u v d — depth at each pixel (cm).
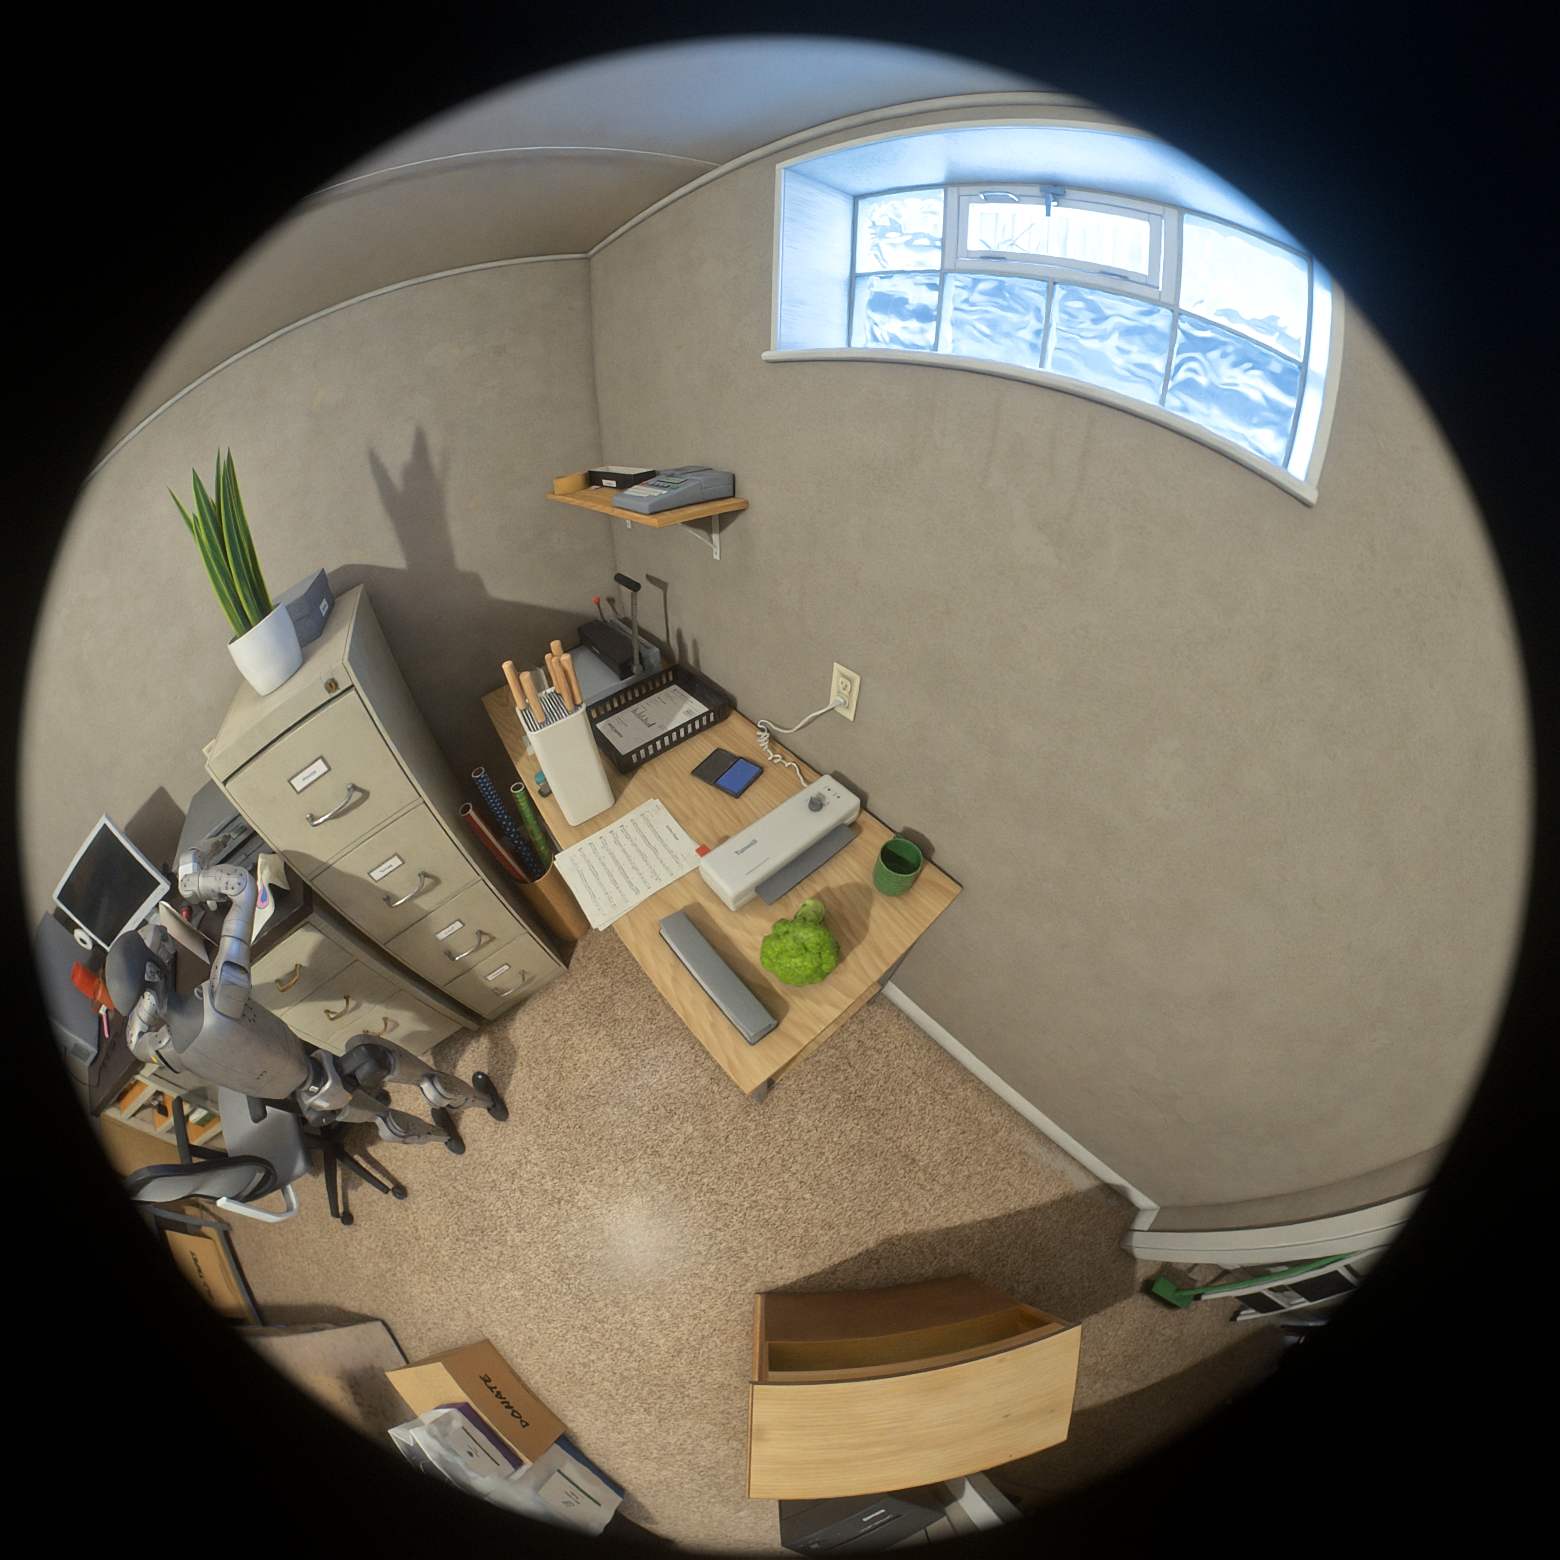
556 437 101.2
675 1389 52.2
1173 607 38.2
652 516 75.7
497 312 60.2
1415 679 12.6
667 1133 116.7
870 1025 143.2
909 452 54.0
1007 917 88.1
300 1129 56.4
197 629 47.4
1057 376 31.0
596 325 79.1
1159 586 38.4
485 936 113.1
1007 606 57.4
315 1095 48.9
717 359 65.0
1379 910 21.7
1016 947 89.7
